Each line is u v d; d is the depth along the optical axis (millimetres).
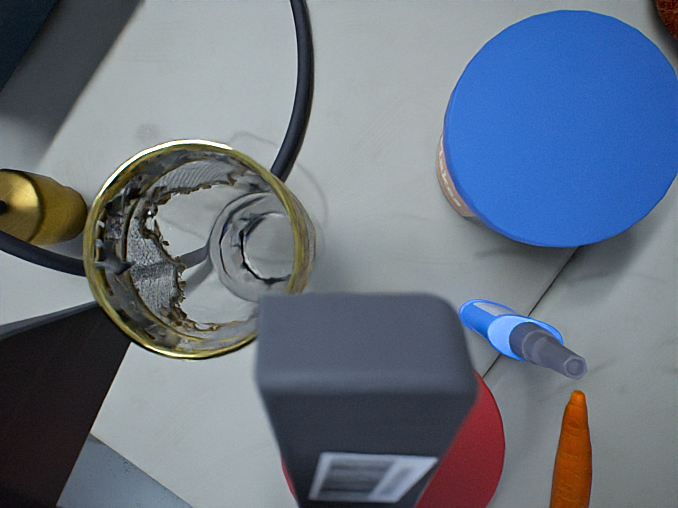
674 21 241
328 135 274
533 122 190
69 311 120
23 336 102
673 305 268
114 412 286
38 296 286
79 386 123
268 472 283
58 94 281
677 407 270
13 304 287
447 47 269
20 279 286
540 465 275
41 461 109
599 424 273
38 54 281
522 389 274
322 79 273
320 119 274
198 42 276
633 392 271
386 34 270
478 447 196
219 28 275
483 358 274
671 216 266
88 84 280
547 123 190
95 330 130
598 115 189
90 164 282
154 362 284
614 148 189
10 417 99
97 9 278
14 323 106
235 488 284
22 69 281
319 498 62
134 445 287
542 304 276
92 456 360
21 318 287
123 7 277
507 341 209
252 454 283
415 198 273
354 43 271
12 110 283
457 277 273
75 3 278
